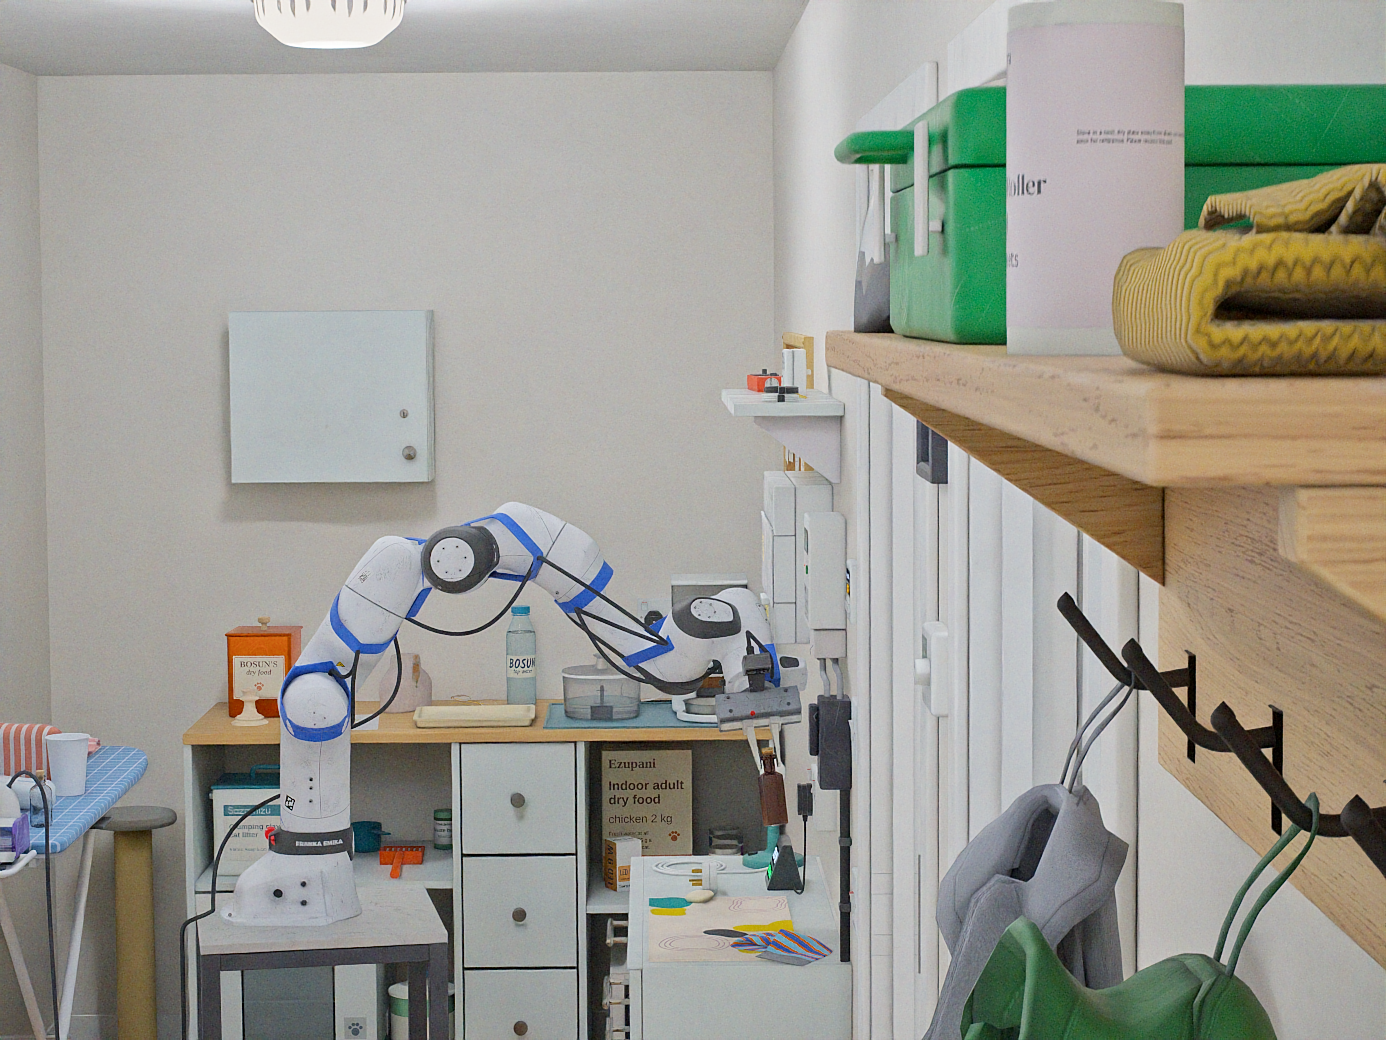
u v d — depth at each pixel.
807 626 4.635
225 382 6.781
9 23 5.468
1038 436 0.692
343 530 6.811
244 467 6.586
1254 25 1.379
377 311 6.565
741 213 6.770
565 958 6.387
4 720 6.336
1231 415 0.542
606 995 4.420
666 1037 4.259
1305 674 1.200
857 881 4.041
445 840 6.740
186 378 6.779
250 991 6.876
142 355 6.773
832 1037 4.263
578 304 6.780
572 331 6.784
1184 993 1.042
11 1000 6.377
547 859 6.370
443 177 6.753
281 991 6.877
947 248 1.005
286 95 6.733
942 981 2.922
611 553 6.824
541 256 6.770
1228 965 1.046
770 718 4.426
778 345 6.564
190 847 6.357
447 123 6.744
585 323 6.783
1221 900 1.477
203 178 6.745
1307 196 0.598
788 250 6.052
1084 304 0.800
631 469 6.810
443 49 6.114
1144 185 0.799
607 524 6.819
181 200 6.748
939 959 2.951
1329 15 1.226
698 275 6.779
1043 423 0.683
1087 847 1.412
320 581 6.819
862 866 3.878
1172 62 0.804
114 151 6.737
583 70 6.699
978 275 0.989
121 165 6.740
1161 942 1.654
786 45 6.063
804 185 5.405
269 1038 6.736
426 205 6.757
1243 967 1.423
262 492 6.801
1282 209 0.597
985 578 2.636
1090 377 0.615
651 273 6.777
